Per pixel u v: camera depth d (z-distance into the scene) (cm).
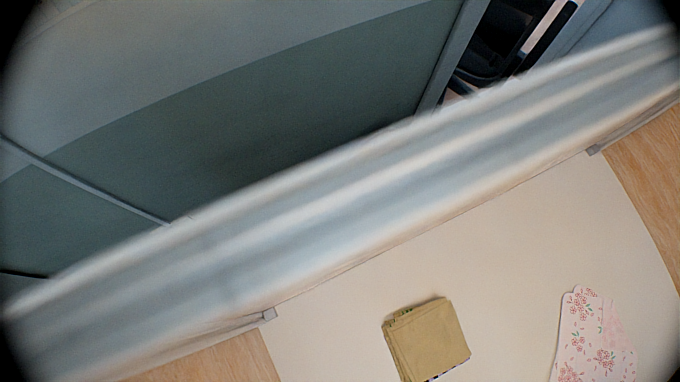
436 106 172.0
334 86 85.6
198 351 45.5
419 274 89.5
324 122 100.7
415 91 110.4
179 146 77.3
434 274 89.7
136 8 42.5
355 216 11.7
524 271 91.0
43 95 45.7
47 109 48.5
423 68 98.5
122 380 27.4
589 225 95.8
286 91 78.1
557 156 64.9
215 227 11.3
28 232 74.3
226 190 111.7
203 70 59.9
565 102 14.2
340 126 108.2
